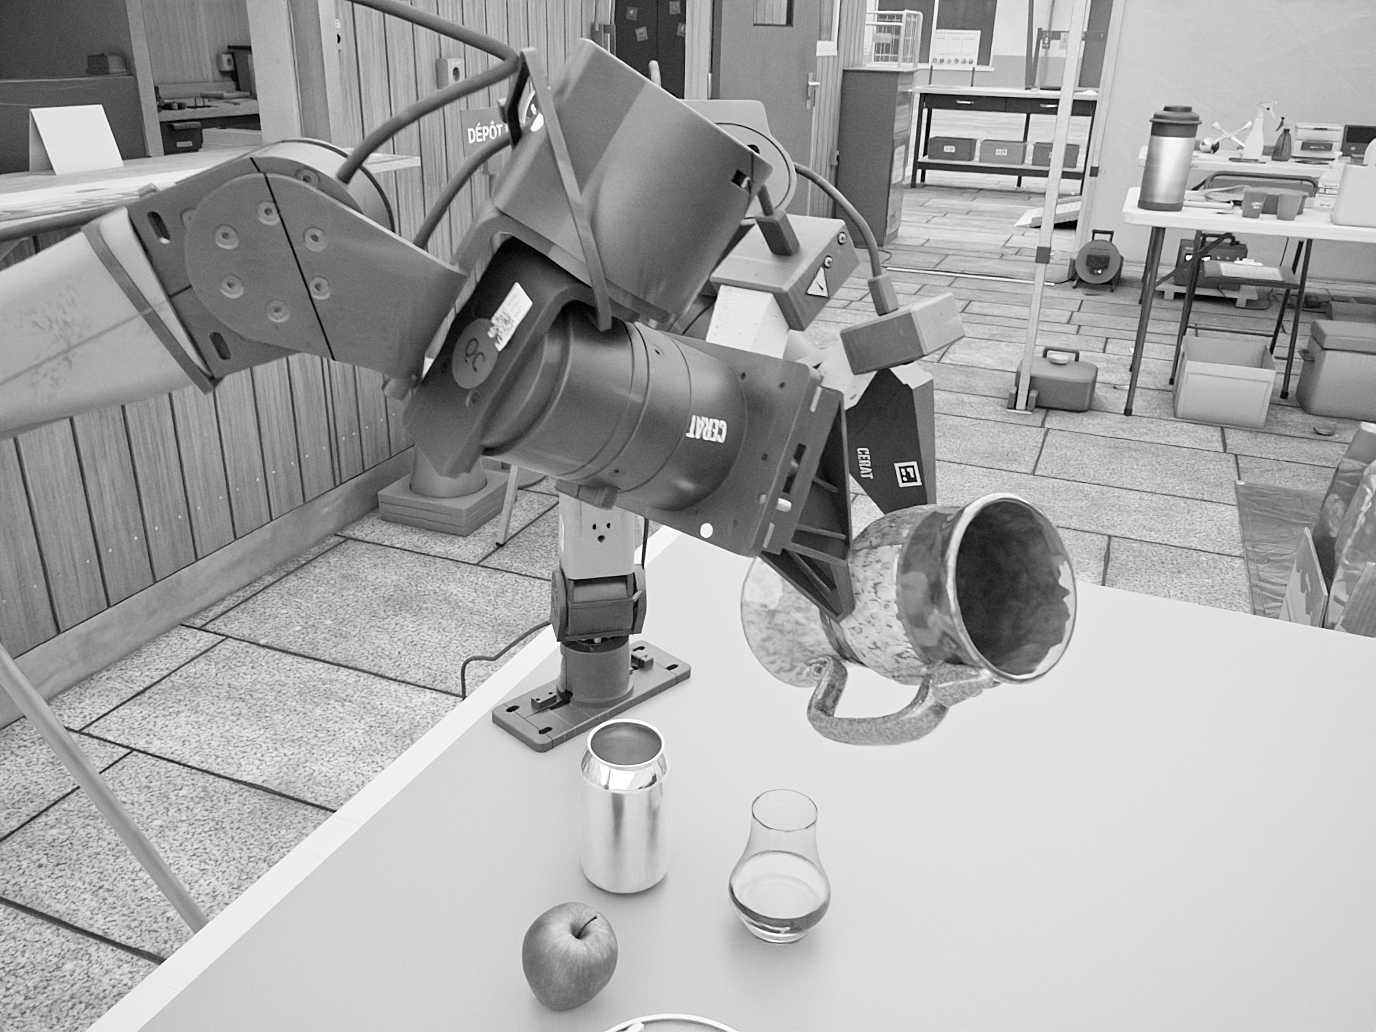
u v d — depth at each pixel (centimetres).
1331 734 103.0
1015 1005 73.3
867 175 722.3
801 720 103.0
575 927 71.4
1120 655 115.3
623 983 74.2
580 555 94.2
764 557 55.3
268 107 268.4
